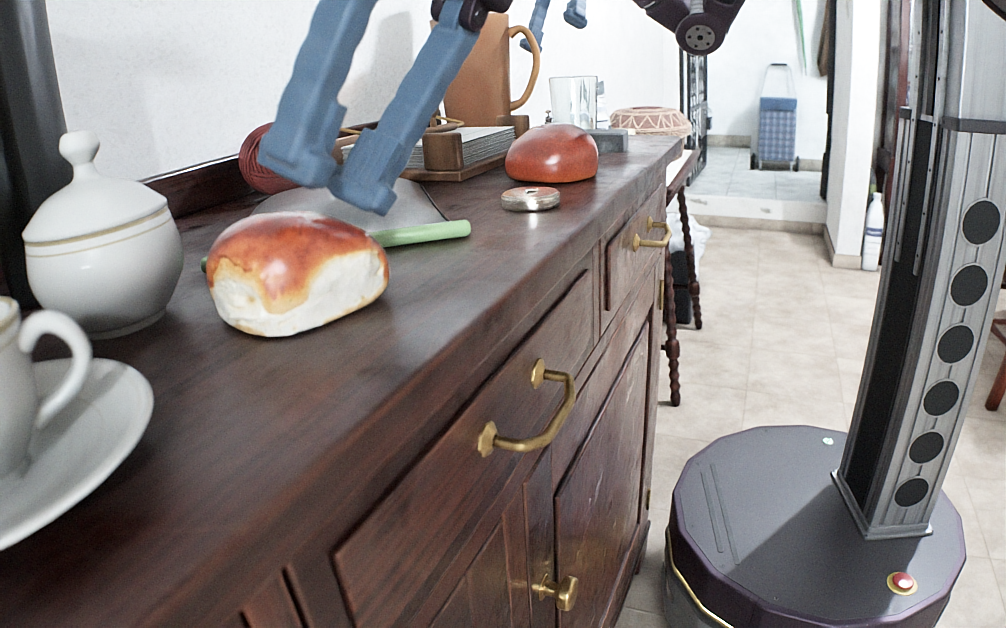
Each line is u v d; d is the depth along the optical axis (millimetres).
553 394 466
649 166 659
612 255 599
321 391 233
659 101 3190
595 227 466
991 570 983
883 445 817
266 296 270
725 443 1127
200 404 227
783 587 781
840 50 2711
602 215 483
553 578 577
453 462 317
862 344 1965
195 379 247
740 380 1827
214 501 171
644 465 1008
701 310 2351
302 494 182
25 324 166
